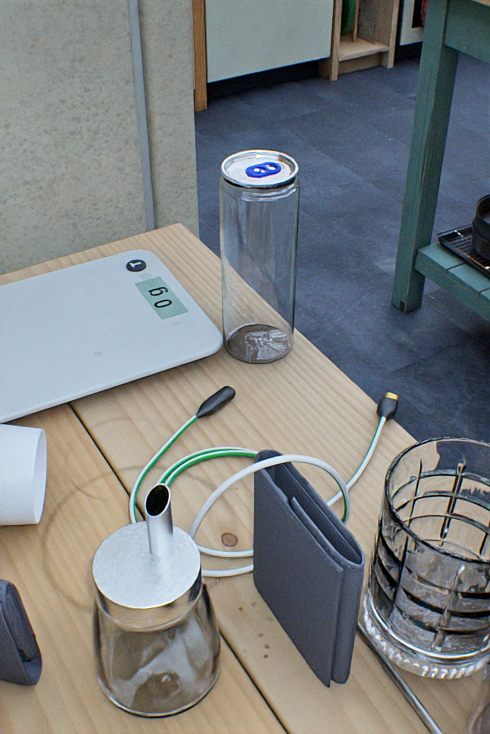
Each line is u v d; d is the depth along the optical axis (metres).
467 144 3.102
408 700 0.439
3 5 0.691
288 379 0.658
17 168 0.778
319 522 0.426
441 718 0.441
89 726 0.438
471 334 2.195
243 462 0.589
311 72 3.634
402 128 3.213
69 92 0.763
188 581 0.402
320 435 0.610
